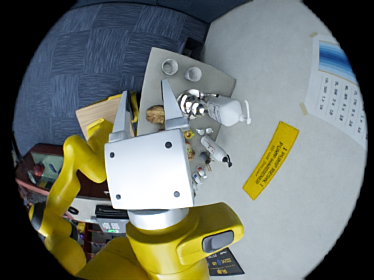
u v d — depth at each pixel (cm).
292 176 33.7
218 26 79.8
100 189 77.8
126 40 81.5
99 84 95.0
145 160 8.9
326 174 18.9
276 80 40.7
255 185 51.5
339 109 13.5
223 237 6.9
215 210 11.1
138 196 8.4
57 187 17.8
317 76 20.0
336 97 13.8
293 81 32.1
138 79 113.6
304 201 25.4
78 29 39.4
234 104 52.5
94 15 39.2
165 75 50.3
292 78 32.2
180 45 108.4
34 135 57.9
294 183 32.1
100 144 42.2
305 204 24.5
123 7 51.0
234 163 68.6
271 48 38.1
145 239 6.6
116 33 70.8
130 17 64.7
